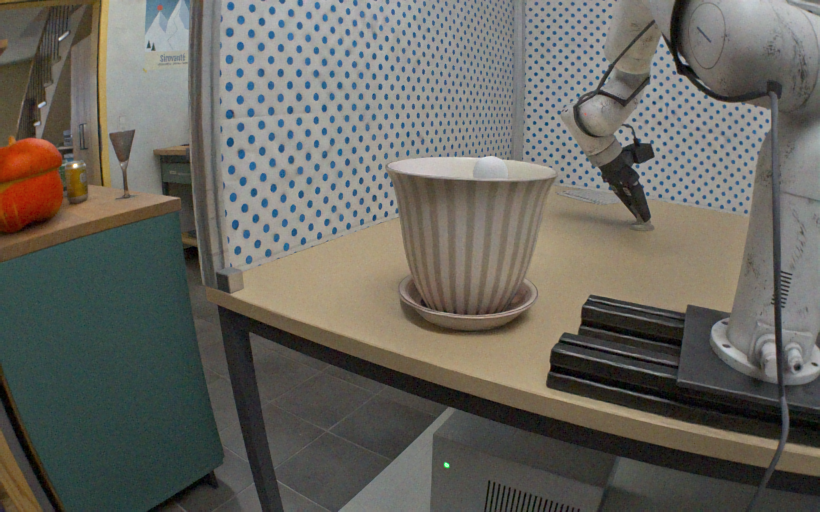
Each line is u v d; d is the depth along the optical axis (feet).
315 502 4.351
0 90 17.913
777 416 1.046
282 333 1.963
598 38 4.290
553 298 2.059
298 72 2.372
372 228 3.142
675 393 1.207
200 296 9.247
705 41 0.944
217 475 4.564
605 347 1.354
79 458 2.968
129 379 3.381
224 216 2.060
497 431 2.792
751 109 3.680
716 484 3.376
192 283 9.925
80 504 2.950
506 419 1.496
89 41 9.054
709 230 3.358
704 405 1.162
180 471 3.914
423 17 3.226
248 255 2.348
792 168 0.959
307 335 1.829
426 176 1.508
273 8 2.112
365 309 1.935
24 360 2.539
